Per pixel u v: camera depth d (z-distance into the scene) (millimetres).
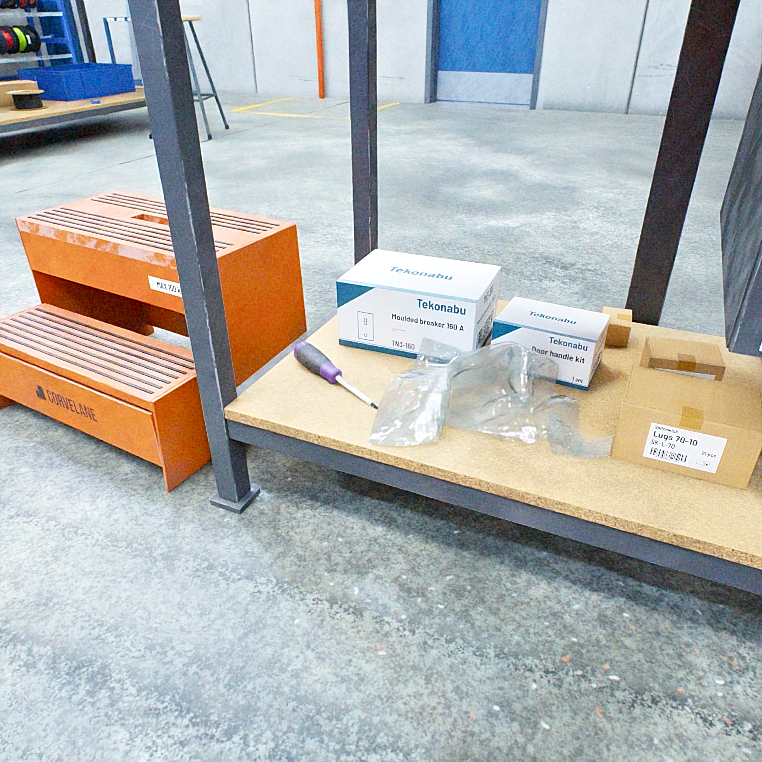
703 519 722
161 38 674
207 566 923
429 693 752
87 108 3696
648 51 4409
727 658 791
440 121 4418
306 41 5386
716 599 869
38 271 1275
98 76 4044
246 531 984
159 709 736
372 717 727
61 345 1140
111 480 1091
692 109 985
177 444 1049
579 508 743
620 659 790
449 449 837
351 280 1035
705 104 974
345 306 1051
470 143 3717
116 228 1145
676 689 755
